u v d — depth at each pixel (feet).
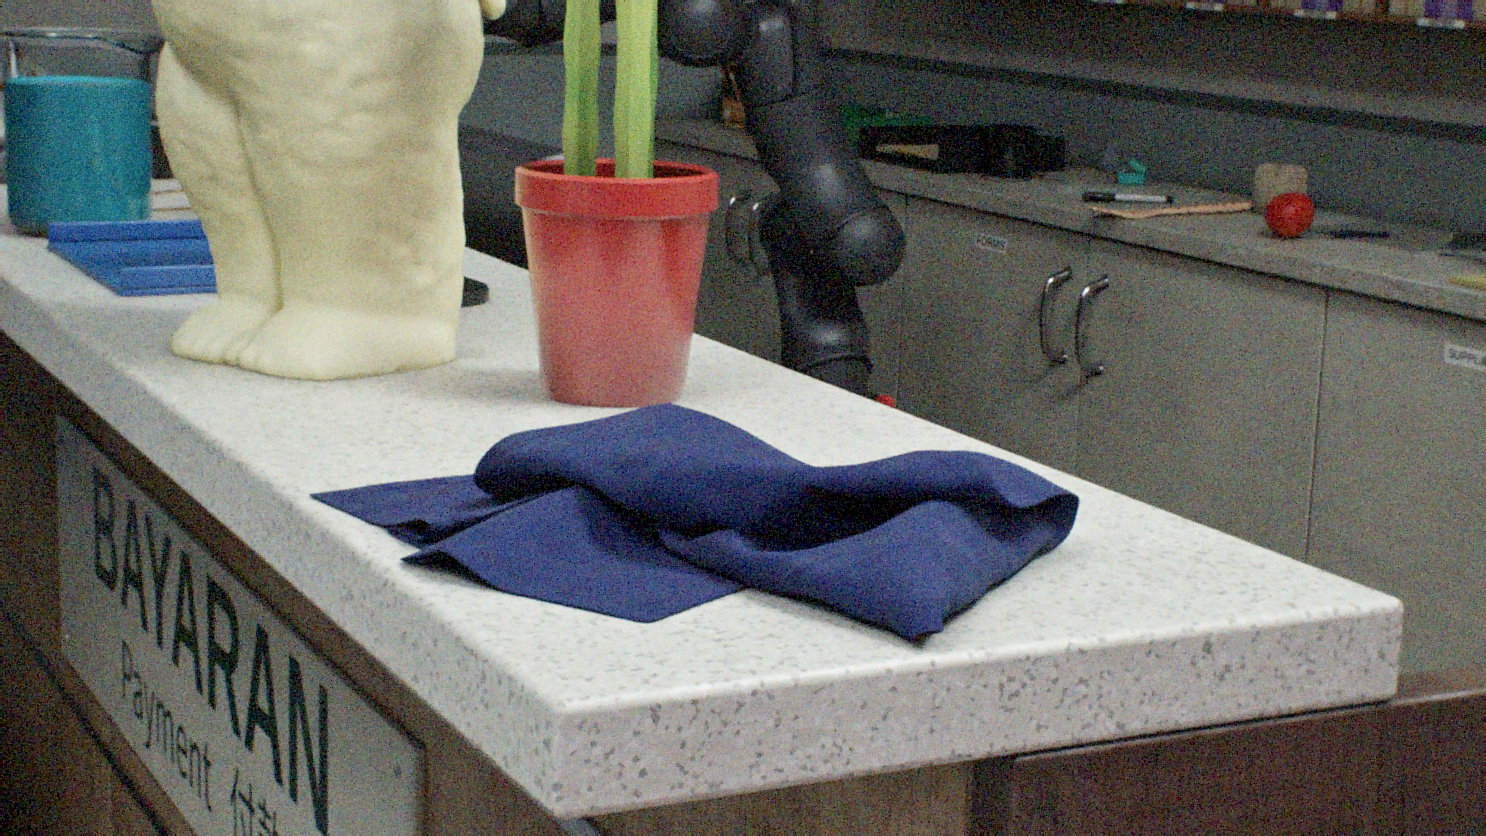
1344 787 2.614
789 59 9.417
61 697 6.953
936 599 2.375
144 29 14.495
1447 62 11.157
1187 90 12.889
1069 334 11.771
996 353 12.367
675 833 3.186
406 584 2.541
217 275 3.850
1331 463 10.117
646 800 2.226
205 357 3.718
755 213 14.430
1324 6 10.868
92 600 6.376
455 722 2.412
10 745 7.772
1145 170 12.833
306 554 2.845
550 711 2.181
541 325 3.498
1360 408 9.936
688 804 3.144
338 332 3.632
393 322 3.697
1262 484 10.529
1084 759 2.446
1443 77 11.186
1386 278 9.678
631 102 3.419
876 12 15.756
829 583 2.444
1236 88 12.523
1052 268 11.866
